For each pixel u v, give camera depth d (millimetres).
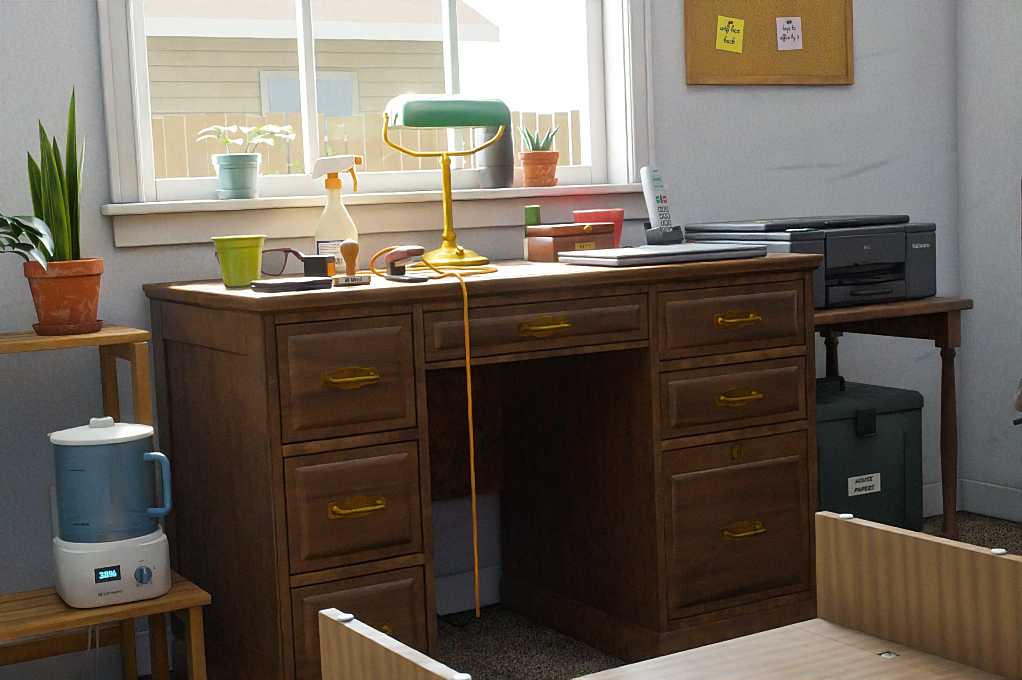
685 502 2736
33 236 2375
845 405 3172
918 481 3290
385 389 2407
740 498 2802
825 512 1589
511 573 3191
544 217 3232
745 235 3159
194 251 2852
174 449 2752
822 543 1584
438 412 3085
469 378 2452
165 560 2384
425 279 2476
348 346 2369
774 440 2842
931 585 1456
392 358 2410
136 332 2545
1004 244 3771
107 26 2717
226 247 2530
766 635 1543
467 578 3196
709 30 3425
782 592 2878
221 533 2562
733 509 2795
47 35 2685
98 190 2751
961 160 3868
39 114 2688
